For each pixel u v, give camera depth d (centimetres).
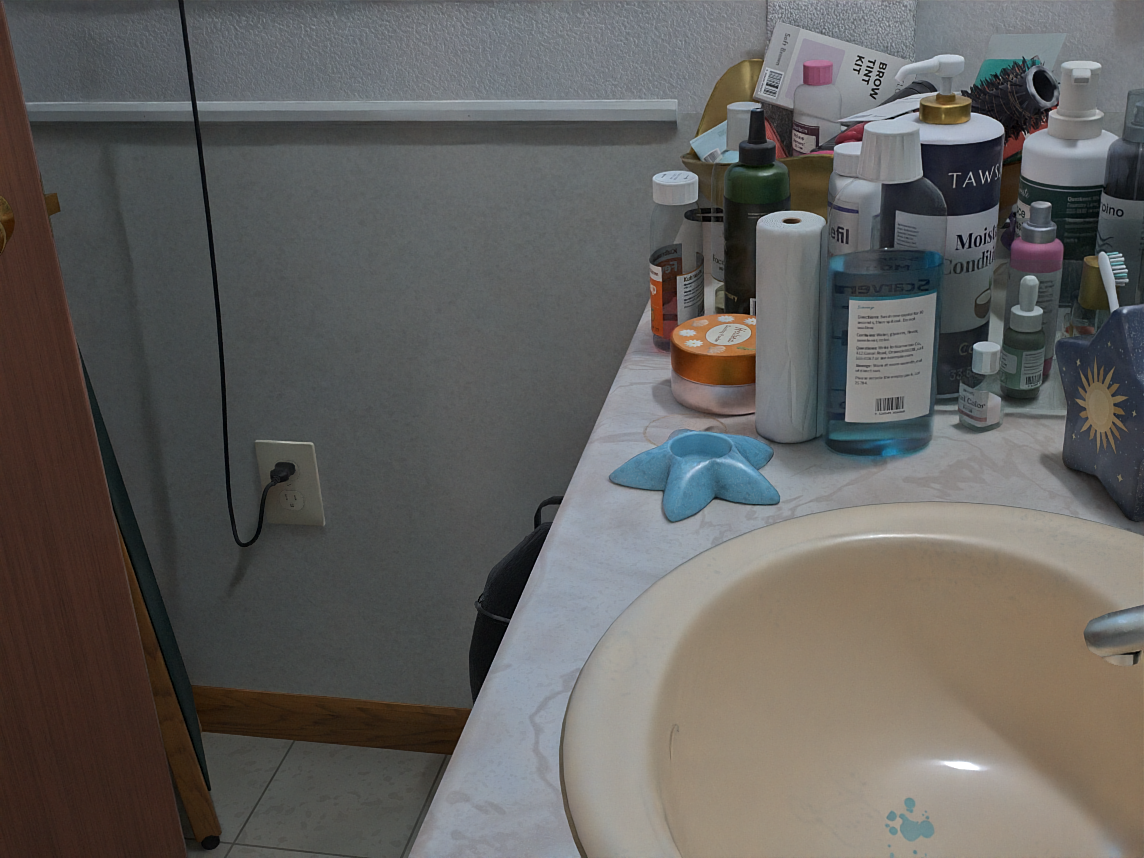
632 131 161.2
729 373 113.0
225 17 165.1
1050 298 113.9
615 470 105.6
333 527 193.2
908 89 142.2
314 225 174.3
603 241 167.6
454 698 201.7
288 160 171.3
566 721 79.7
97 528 145.2
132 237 180.2
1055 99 127.3
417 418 183.1
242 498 194.2
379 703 204.3
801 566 94.6
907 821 91.0
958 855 88.8
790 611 94.7
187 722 181.4
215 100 169.8
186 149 173.4
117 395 191.0
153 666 176.2
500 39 159.7
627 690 81.6
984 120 108.4
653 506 102.3
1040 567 91.9
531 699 82.6
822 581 95.4
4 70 125.6
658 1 154.4
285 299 179.5
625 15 155.8
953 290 110.3
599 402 176.8
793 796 90.8
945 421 112.1
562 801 74.6
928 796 92.8
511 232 169.4
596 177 164.4
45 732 152.5
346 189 171.4
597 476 106.9
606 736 77.7
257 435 189.3
